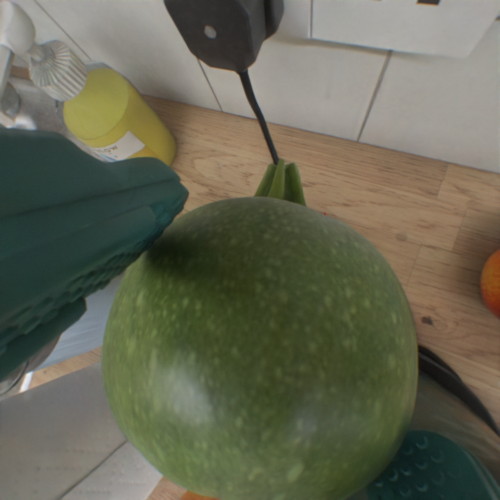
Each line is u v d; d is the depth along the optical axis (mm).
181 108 333
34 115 387
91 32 262
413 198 260
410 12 116
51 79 197
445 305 244
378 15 122
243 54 133
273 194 98
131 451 204
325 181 282
